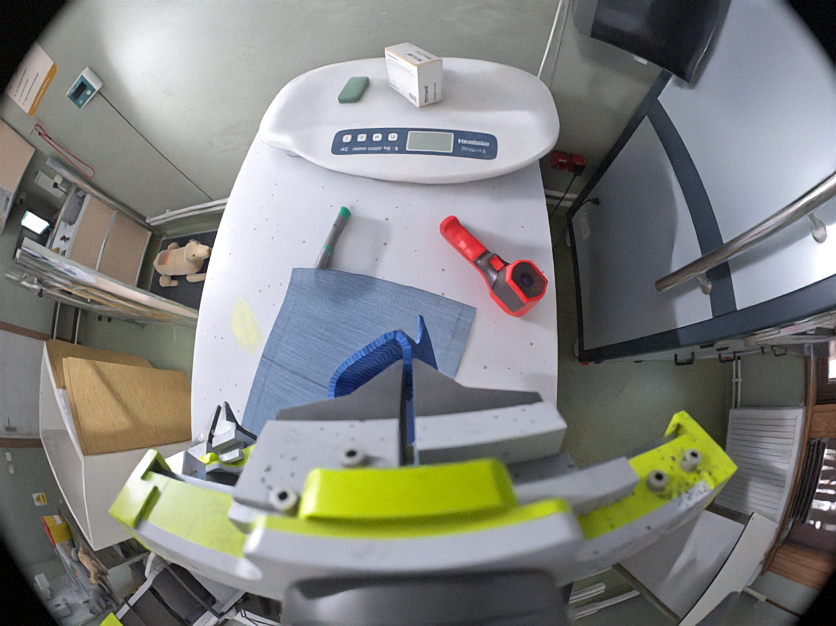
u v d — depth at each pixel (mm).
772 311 241
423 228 486
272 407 431
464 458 65
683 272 450
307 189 514
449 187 502
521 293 355
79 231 740
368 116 494
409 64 396
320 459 59
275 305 469
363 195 505
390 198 501
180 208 1261
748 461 741
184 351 1318
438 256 475
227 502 53
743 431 855
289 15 392
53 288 428
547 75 597
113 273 1100
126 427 633
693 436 59
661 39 291
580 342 1114
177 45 331
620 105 622
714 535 376
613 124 714
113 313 997
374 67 524
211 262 493
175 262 1196
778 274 223
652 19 251
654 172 577
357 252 482
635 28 299
